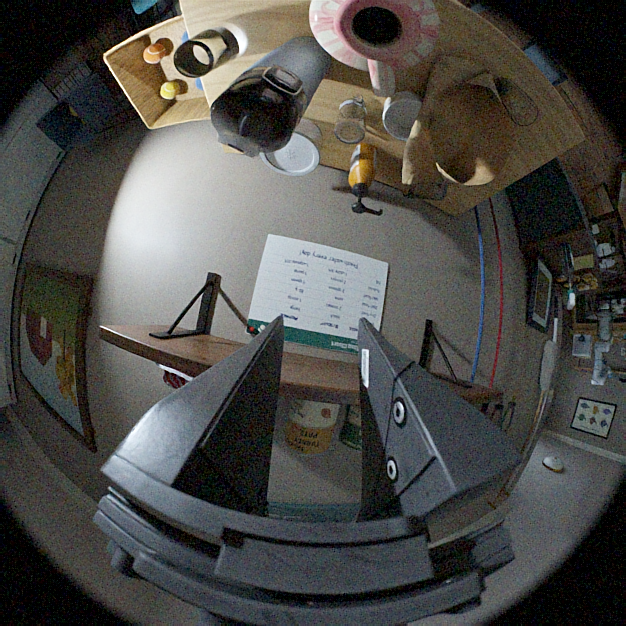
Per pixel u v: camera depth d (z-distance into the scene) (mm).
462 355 433
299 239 400
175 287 368
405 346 414
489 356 448
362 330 81
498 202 500
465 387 257
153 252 364
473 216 467
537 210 367
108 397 330
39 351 270
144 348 173
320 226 406
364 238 415
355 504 378
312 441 237
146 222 363
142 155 362
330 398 192
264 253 389
